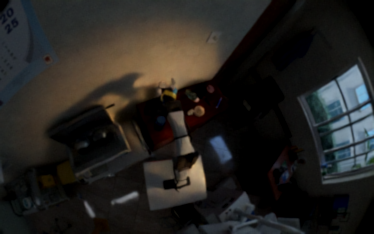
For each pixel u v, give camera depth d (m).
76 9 0.152
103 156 0.691
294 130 1.425
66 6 0.121
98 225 1.029
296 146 1.315
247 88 1.684
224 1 0.340
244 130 2.247
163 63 0.630
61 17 0.139
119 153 0.760
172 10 0.330
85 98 0.518
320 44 0.564
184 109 0.970
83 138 0.671
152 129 0.853
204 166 1.810
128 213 1.305
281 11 0.545
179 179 0.584
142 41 0.419
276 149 1.631
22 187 0.345
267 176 1.216
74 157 0.655
